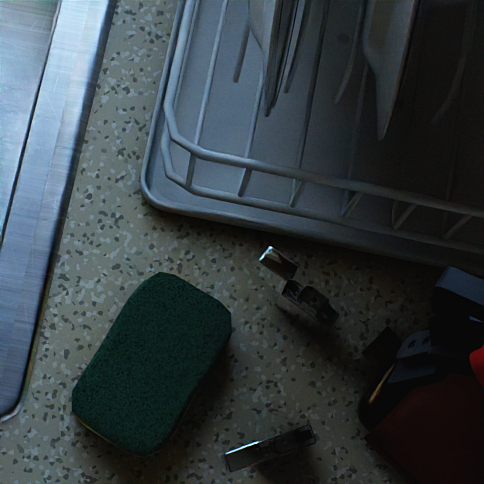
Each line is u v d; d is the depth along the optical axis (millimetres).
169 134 728
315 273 825
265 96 675
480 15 876
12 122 1023
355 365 813
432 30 870
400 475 798
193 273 818
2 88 1029
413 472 778
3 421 784
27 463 779
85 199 823
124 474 783
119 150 833
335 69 856
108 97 841
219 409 798
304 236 817
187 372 770
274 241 828
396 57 642
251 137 814
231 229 827
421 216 837
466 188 844
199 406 798
